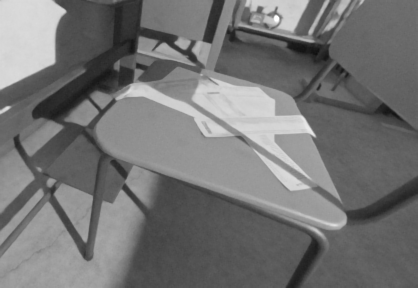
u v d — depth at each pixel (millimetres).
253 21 2592
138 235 667
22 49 768
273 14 2523
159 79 566
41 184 756
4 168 785
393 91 319
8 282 533
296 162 382
